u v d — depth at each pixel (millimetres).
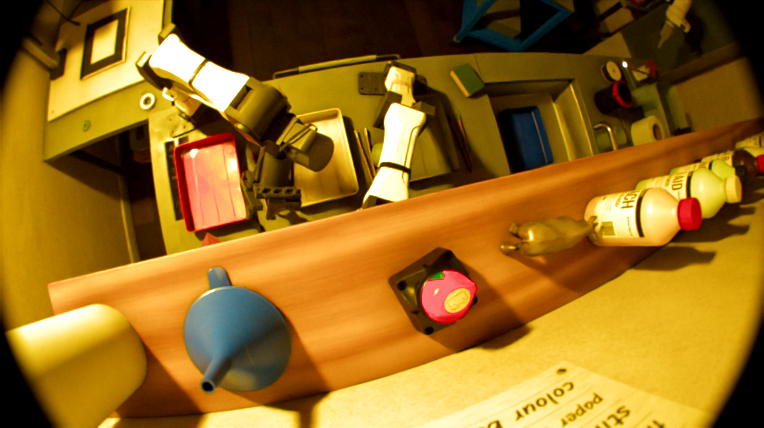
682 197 351
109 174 1426
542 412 205
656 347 219
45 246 799
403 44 2016
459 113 1057
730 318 184
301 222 936
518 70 1124
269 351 302
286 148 526
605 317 325
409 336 364
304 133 505
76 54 866
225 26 1799
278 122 525
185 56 460
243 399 321
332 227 357
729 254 299
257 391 325
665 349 208
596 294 401
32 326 163
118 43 899
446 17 2100
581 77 1194
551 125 1342
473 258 385
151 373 300
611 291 389
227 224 874
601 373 226
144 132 1472
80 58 871
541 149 1316
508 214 399
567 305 405
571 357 274
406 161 581
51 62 770
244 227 903
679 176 365
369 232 364
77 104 866
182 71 459
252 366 281
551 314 395
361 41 1962
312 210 945
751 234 307
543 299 401
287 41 1871
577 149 1288
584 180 429
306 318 344
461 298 302
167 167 867
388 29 2005
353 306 354
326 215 951
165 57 453
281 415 299
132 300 304
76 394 157
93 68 873
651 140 1131
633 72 1286
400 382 333
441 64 1061
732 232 359
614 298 364
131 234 1562
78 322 221
